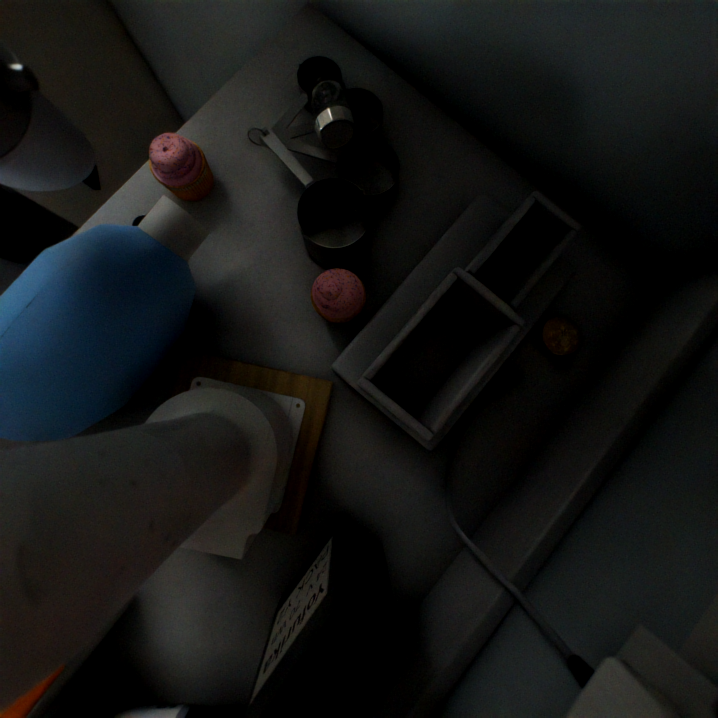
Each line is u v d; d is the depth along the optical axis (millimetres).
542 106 320
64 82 802
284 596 321
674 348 295
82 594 90
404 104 383
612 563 228
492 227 344
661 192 310
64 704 316
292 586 319
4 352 221
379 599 239
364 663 193
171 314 277
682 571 193
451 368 323
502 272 334
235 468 220
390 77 385
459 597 298
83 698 317
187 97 920
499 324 287
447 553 344
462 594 298
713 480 213
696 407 258
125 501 115
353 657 193
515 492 336
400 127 381
